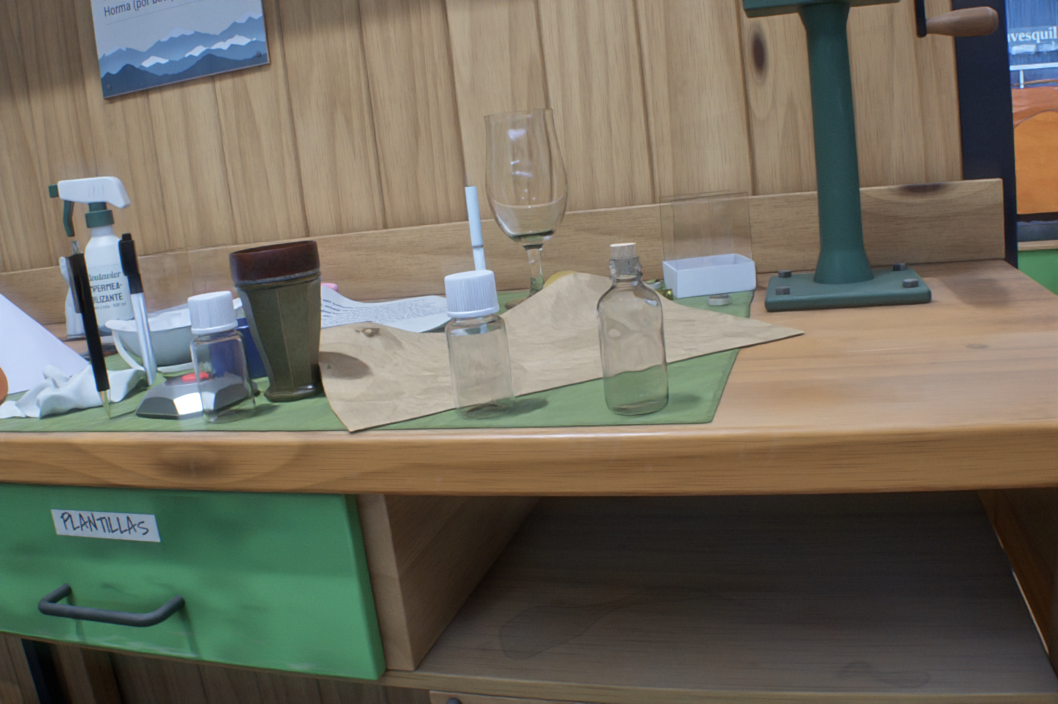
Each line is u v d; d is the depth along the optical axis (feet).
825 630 2.046
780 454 1.618
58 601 2.229
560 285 2.876
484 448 1.782
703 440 1.654
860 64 3.218
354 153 3.860
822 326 2.400
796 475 1.618
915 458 1.550
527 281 3.694
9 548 2.313
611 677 1.973
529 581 2.493
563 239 3.614
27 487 2.238
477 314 1.824
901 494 2.753
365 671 2.040
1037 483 1.498
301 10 3.788
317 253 2.209
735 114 3.386
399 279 3.853
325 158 3.903
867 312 2.512
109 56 4.092
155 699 4.965
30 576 2.312
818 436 1.592
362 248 3.872
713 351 2.221
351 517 1.978
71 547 2.236
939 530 2.467
